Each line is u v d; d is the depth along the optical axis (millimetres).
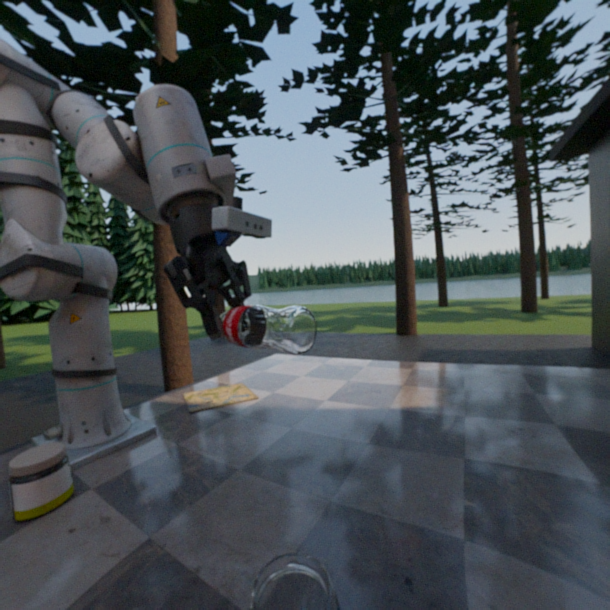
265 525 340
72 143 500
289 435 591
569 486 350
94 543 312
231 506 378
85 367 527
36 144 477
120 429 570
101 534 325
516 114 7963
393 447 508
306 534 322
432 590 242
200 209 354
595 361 3237
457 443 490
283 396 826
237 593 252
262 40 3165
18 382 3982
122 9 3422
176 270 319
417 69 5286
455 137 5465
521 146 7966
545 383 705
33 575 282
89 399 529
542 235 11996
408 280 6307
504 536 289
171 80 2917
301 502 382
